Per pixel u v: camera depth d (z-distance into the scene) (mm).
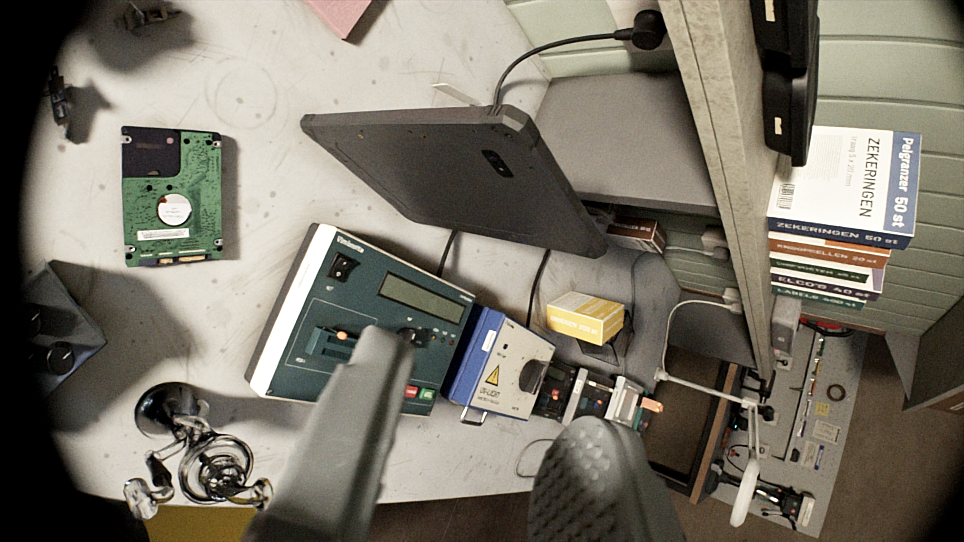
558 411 818
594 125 588
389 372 77
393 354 81
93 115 253
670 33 247
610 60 594
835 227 451
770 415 2387
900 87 434
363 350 80
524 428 787
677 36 247
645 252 1039
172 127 297
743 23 266
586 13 530
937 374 829
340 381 70
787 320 773
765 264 565
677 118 526
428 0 462
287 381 358
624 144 551
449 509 1900
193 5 290
